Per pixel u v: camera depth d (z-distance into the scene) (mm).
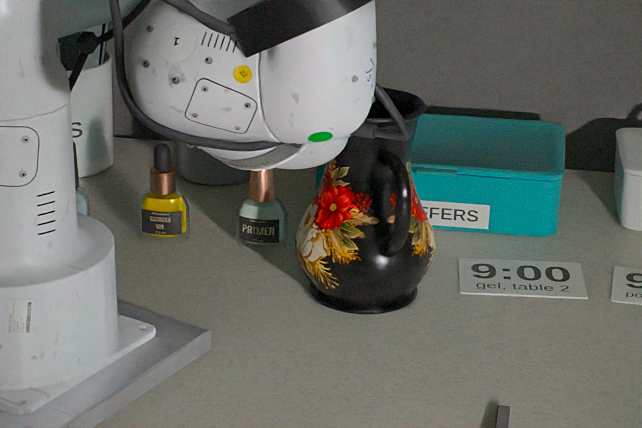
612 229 1181
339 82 730
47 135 862
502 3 1271
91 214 1187
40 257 887
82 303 893
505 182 1148
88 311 899
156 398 924
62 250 898
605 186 1266
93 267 893
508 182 1148
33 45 834
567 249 1144
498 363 975
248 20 722
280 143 765
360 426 898
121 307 1004
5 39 823
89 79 1223
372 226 1005
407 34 1295
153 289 1065
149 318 990
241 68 734
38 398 882
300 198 1227
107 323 922
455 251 1136
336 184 1011
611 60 1278
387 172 1002
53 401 888
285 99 731
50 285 873
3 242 875
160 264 1104
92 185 1243
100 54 1250
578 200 1236
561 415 915
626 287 1082
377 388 941
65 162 883
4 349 880
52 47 850
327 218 1015
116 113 1365
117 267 1097
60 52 1286
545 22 1273
